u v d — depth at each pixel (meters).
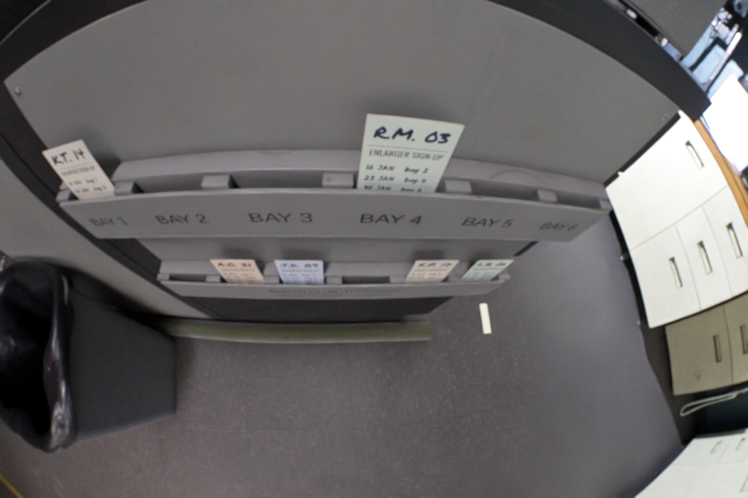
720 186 0.548
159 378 0.570
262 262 0.360
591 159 0.200
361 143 0.184
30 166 0.118
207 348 0.729
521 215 0.224
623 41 0.099
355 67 0.130
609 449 0.752
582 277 1.056
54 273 0.267
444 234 0.249
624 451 0.748
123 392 0.401
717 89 0.686
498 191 0.213
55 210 0.185
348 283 0.404
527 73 0.132
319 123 0.164
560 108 0.153
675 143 0.738
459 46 0.119
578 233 0.265
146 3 0.068
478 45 0.118
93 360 0.327
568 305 0.988
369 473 0.662
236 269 0.330
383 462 0.682
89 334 0.329
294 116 0.157
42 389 0.283
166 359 0.626
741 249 0.466
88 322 0.331
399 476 0.669
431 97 0.151
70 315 0.275
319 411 0.720
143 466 0.513
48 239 0.235
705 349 0.721
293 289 0.372
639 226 0.992
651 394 0.873
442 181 0.199
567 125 0.167
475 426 0.761
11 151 0.091
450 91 0.147
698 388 0.704
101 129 0.124
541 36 0.108
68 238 0.244
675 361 0.892
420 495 0.648
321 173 0.182
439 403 0.779
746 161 0.528
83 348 0.304
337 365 0.783
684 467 0.528
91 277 0.388
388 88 0.144
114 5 0.060
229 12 0.089
